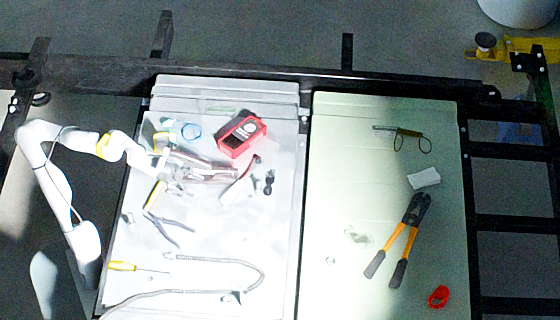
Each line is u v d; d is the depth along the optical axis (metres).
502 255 3.897
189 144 3.531
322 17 4.928
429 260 3.186
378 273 3.151
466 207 3.442
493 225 3.396
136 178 3.415
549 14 4.847
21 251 3.865
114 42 4.769
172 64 3.805
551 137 3.691
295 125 3.604
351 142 3.556
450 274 3.148
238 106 3.679
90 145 2.994
